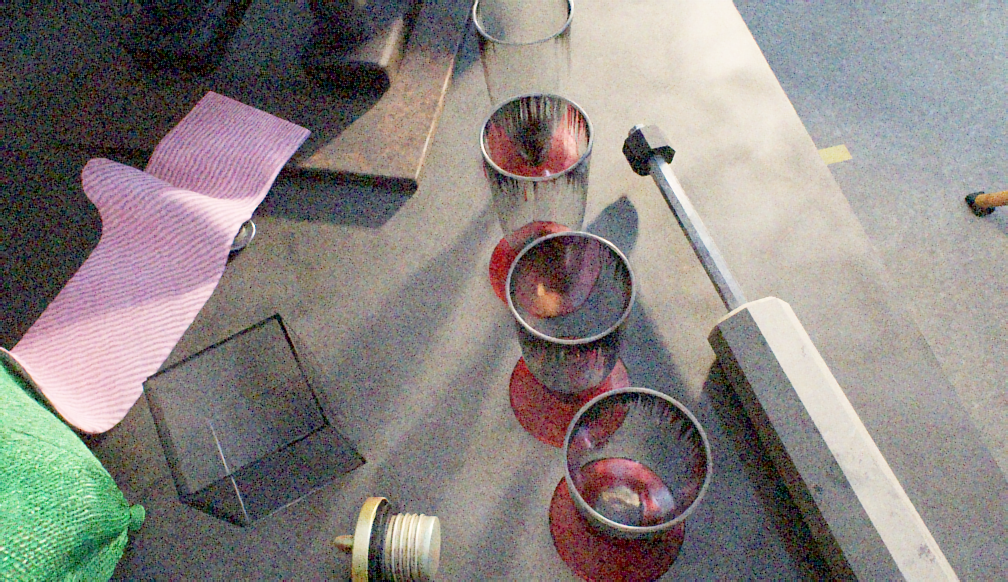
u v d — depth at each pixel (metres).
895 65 1.614
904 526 0.346
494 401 0.443
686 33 0.581
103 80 0.586
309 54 0.544
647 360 0.448
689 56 0.568
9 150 0.573
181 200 0.497
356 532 0.360
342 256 0.502
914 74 1.598
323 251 0.505
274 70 0.577
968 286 1.343
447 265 0.492
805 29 1.687
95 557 0.373
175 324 0.480
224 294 0.494
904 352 0.439
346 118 0.547
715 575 0.386
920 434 0.414
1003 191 1.342
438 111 0.546
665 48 0.574
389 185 0.526
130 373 0.464
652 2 0.600
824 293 0.461
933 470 0.404
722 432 0.423
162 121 0.560
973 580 0.376
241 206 0.514
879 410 0.423
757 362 0.396
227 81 0.575
